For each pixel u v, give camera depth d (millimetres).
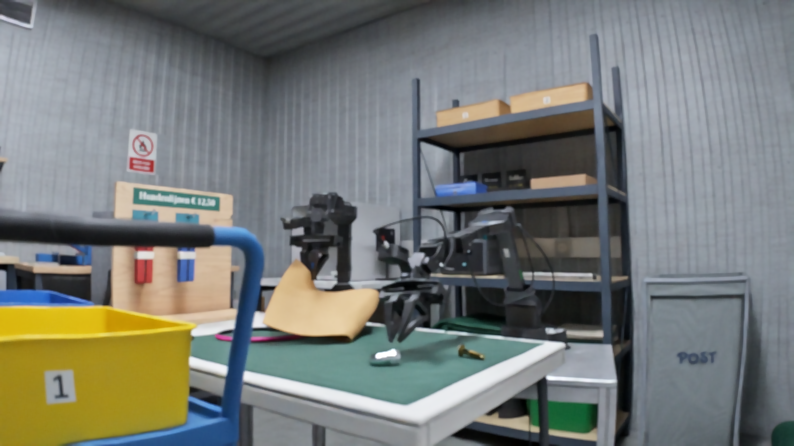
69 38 2905
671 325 1946
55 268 2240
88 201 3043
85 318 814
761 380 2030
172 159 3572
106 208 3146
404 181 3384
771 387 2004
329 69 3902
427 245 1011
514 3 2995
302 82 4071
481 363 873
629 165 2539
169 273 1440
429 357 928
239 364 638
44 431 476
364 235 2891
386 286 980
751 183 2171
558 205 2672
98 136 3116
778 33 2085
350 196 3667
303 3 3399
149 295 1381
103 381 551
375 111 3580
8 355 452
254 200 4169
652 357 1979
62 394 499
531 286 1351
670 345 1940
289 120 4135
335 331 1071
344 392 698
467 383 745
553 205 2688
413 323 897
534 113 2287
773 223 2085
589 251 2596
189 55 3728
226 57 4011
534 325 1348
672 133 2427
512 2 3004
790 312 1990
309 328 1075
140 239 497
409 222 3325
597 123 2115
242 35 3890
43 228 410
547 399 1045
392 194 3437
